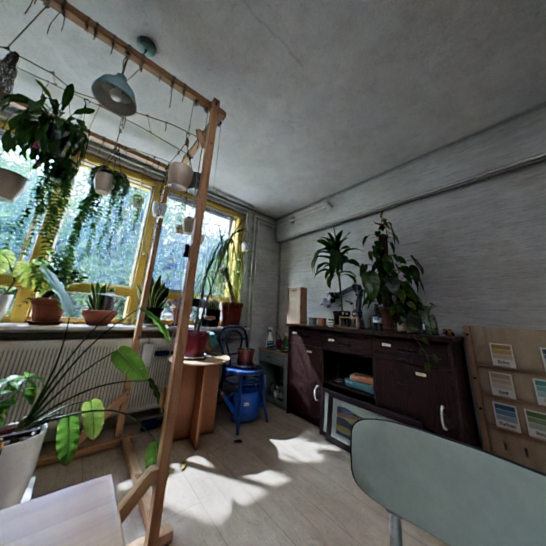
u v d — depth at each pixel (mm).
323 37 1220
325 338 2132
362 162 2168
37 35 1284
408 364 1576
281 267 3394
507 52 1241
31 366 1535
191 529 1018
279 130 1848
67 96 1150
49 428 1539
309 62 1343
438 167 1928
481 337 1524
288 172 2382
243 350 2175
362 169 2269
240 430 1903
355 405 1749
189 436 1749
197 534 996
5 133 1089
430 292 1873
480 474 320
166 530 961
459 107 1568
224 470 1410
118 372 1834
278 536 1008
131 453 1455
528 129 1545
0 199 1170
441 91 1468
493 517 301
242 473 1393
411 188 2064
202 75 1451
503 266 1575
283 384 2437
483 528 305
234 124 1814
